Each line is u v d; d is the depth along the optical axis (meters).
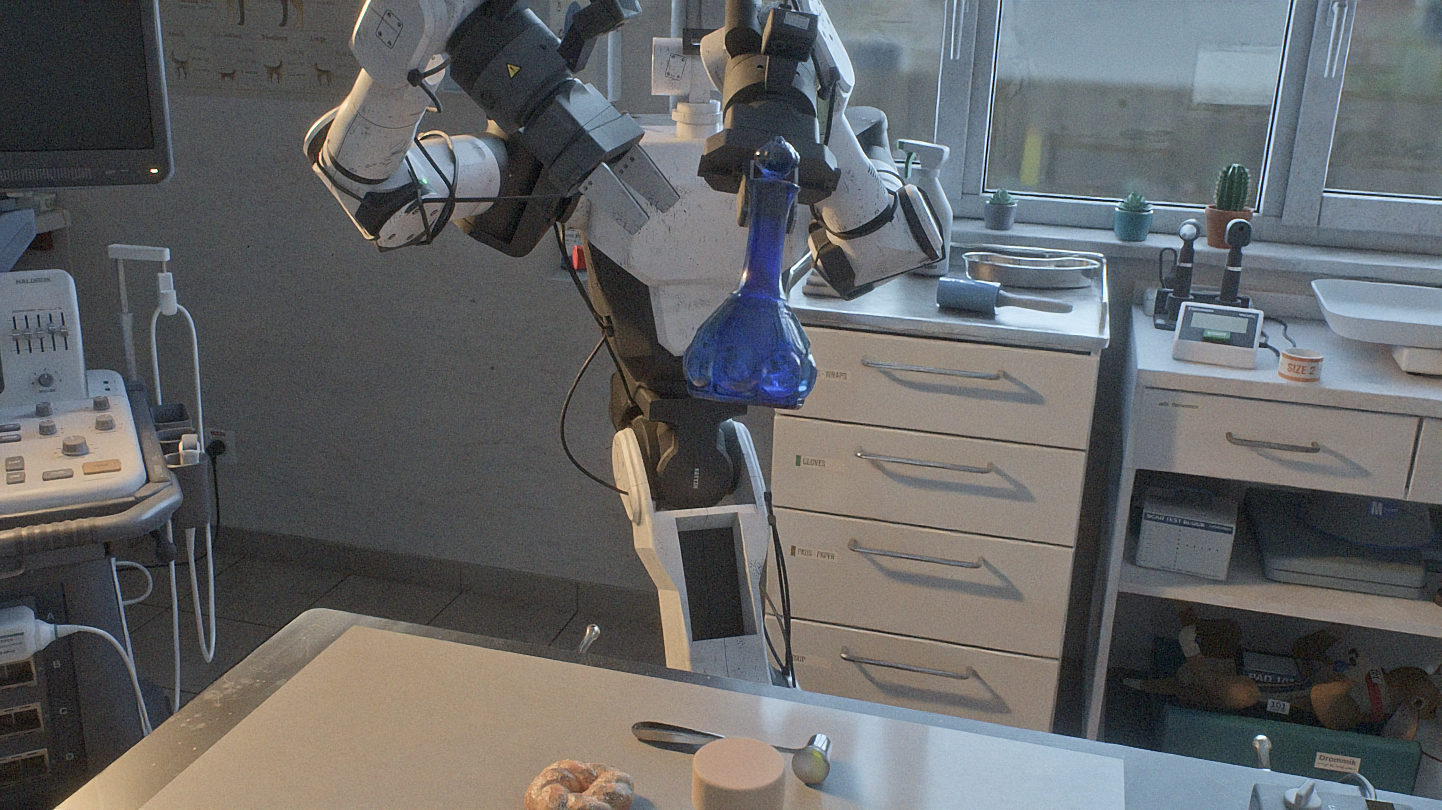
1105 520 2.550
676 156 1.527
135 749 1.184
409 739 1.208
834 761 1.196
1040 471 2.150
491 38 1.069
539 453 3.006
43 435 1.853
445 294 2.952
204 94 2.968
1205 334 2.141
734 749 0.858
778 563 1.675
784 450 2.263
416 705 1.264
